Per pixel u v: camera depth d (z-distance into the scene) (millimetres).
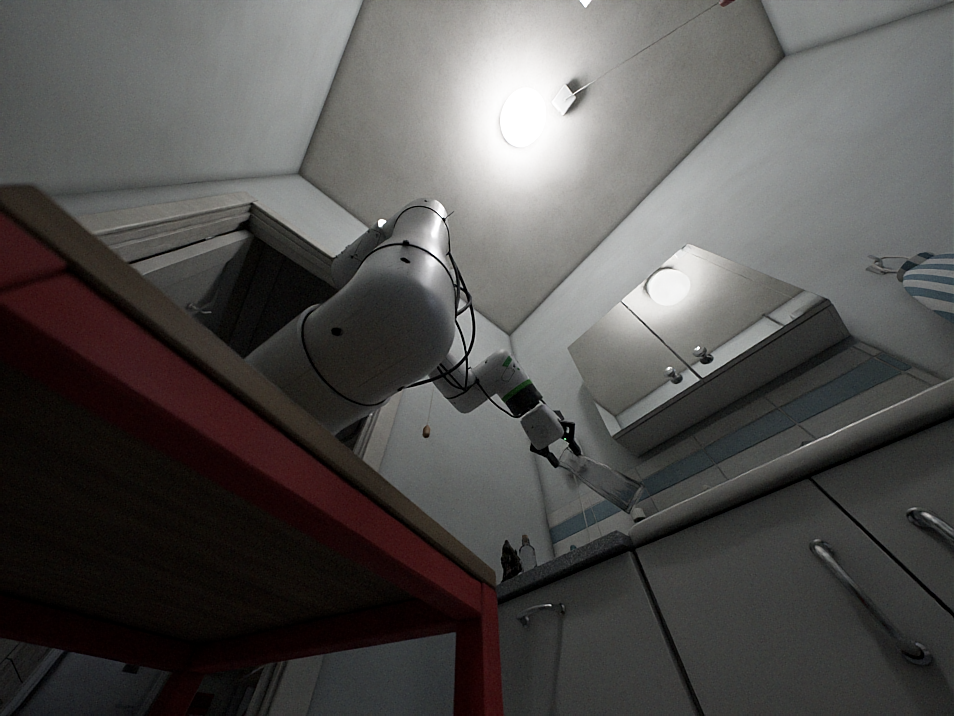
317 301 2289
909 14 1077
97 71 690
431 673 620
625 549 551
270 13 1008
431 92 1595
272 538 203
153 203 944
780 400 796
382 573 179
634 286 1522
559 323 1922
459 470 1060
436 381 835
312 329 294
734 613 400
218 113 1053
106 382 95
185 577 242
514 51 1504
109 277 103
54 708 2748
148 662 317
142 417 104
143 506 180
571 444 824
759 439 789
